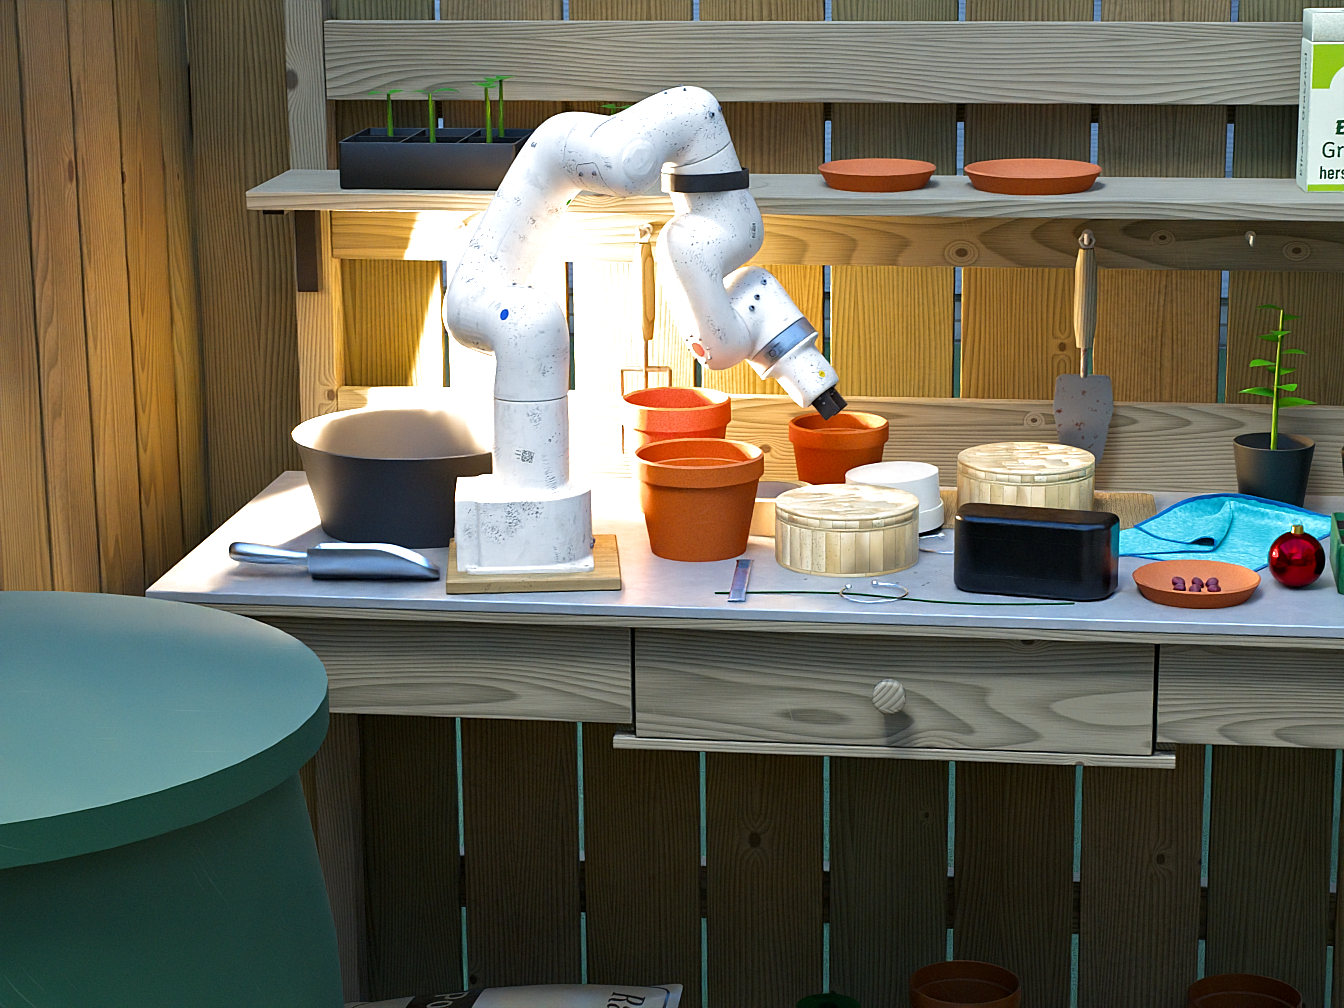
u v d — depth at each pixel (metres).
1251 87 3.318
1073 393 3.394
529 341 3.035
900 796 3.646
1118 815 3.612
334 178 3.416
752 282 3.200
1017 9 3.397
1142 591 3.007
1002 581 3.016
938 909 3.675
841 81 3.382
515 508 3.056
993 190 3.245
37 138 3.073
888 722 3.027
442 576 3.117
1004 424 3.449
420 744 3.721
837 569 3.095
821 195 3.244
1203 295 3.445
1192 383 3.471
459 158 3.301
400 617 3.044
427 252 3.501
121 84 3.327
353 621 3.084
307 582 3.100
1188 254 3.373
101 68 3.260
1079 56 3.337
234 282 3.610
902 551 3.113
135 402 3.408
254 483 3.669
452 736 3.712
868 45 3.368
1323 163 3.216
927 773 3.634
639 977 3.755
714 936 3.727
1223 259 3.369
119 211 3.332
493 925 3.766
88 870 1.720
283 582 3.101
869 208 3.225
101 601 2.084
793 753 3.050
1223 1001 3.516
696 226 3.132
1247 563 3.128
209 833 1.783
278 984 1.832
